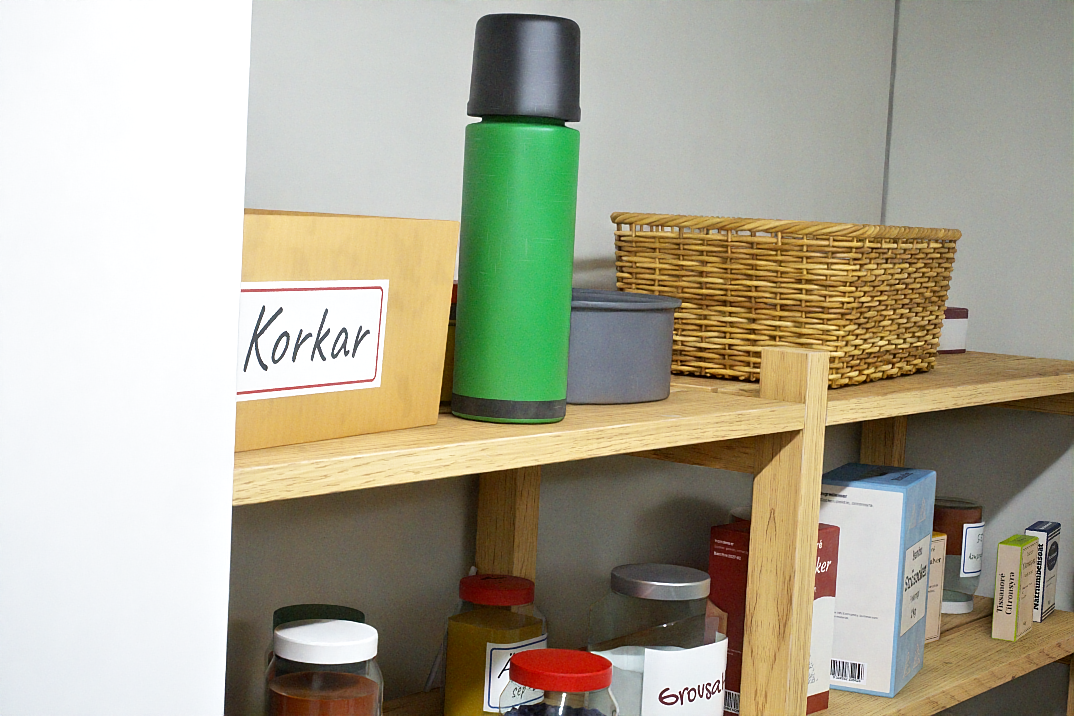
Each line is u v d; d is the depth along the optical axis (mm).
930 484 1741
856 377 1605
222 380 711
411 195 1559
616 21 1774
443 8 1570
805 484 1453
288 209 1445
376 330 1114
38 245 636
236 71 702
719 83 1932
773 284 1566
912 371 1752
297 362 1051
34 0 626
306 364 1058
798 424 1435
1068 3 2110
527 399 1207
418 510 1604
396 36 1526
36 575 649
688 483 1955
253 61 1401
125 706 687
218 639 722
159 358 685
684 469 1946
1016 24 2148
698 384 1553
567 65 1202
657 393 1394
